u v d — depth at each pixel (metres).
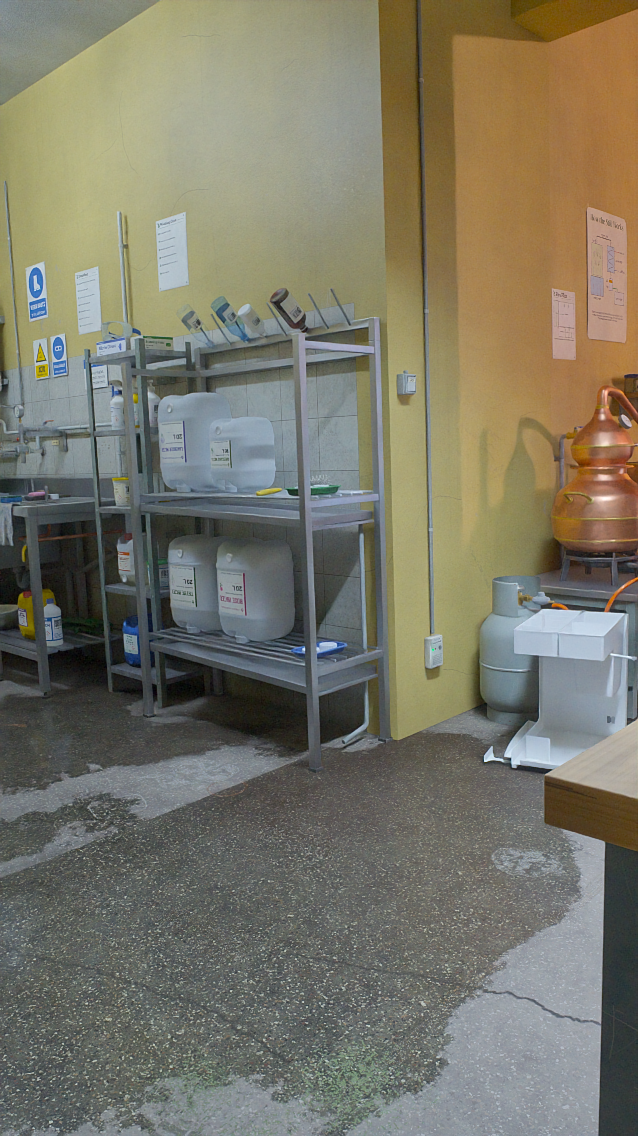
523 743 2.969
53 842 2.445
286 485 3.430
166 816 2.597
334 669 2.943
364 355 3.027
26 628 4.148
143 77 3.729
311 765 2.917
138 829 2.513
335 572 3.304
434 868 2.216
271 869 2.244
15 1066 1.537
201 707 3.696
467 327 3.324
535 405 3.730
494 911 1.999
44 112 4.309
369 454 3.110
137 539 3.476
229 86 3.367
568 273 3.859
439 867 2.220
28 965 1.850
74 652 4.777
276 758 3.053
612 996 0.560
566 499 3.444
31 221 4.524
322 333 3.140
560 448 3.873
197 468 3.324
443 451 3.268
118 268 4.033
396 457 3.067
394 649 3.146
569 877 2.140
